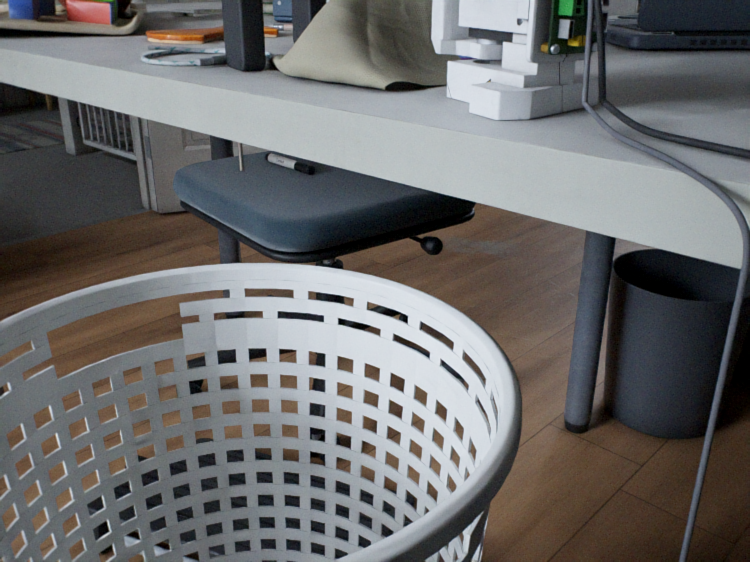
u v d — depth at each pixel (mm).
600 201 325
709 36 704
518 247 2302
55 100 4717
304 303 678
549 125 382
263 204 1190
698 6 682
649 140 350
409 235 1252
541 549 1114
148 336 1748
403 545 350
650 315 1289
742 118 400
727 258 294
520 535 1141
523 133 364
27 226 2477
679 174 298
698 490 312
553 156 335
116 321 1821
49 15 915
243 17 550
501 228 2468
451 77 453
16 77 718
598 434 1387
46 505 614
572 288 2012
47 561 619
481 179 367
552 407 1471
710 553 1107
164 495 715
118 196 2799
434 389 616
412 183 399
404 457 668
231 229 1259
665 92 481
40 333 590
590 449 1344
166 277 656
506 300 1939
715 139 352
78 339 1734
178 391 692
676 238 306
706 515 1184
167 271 659
